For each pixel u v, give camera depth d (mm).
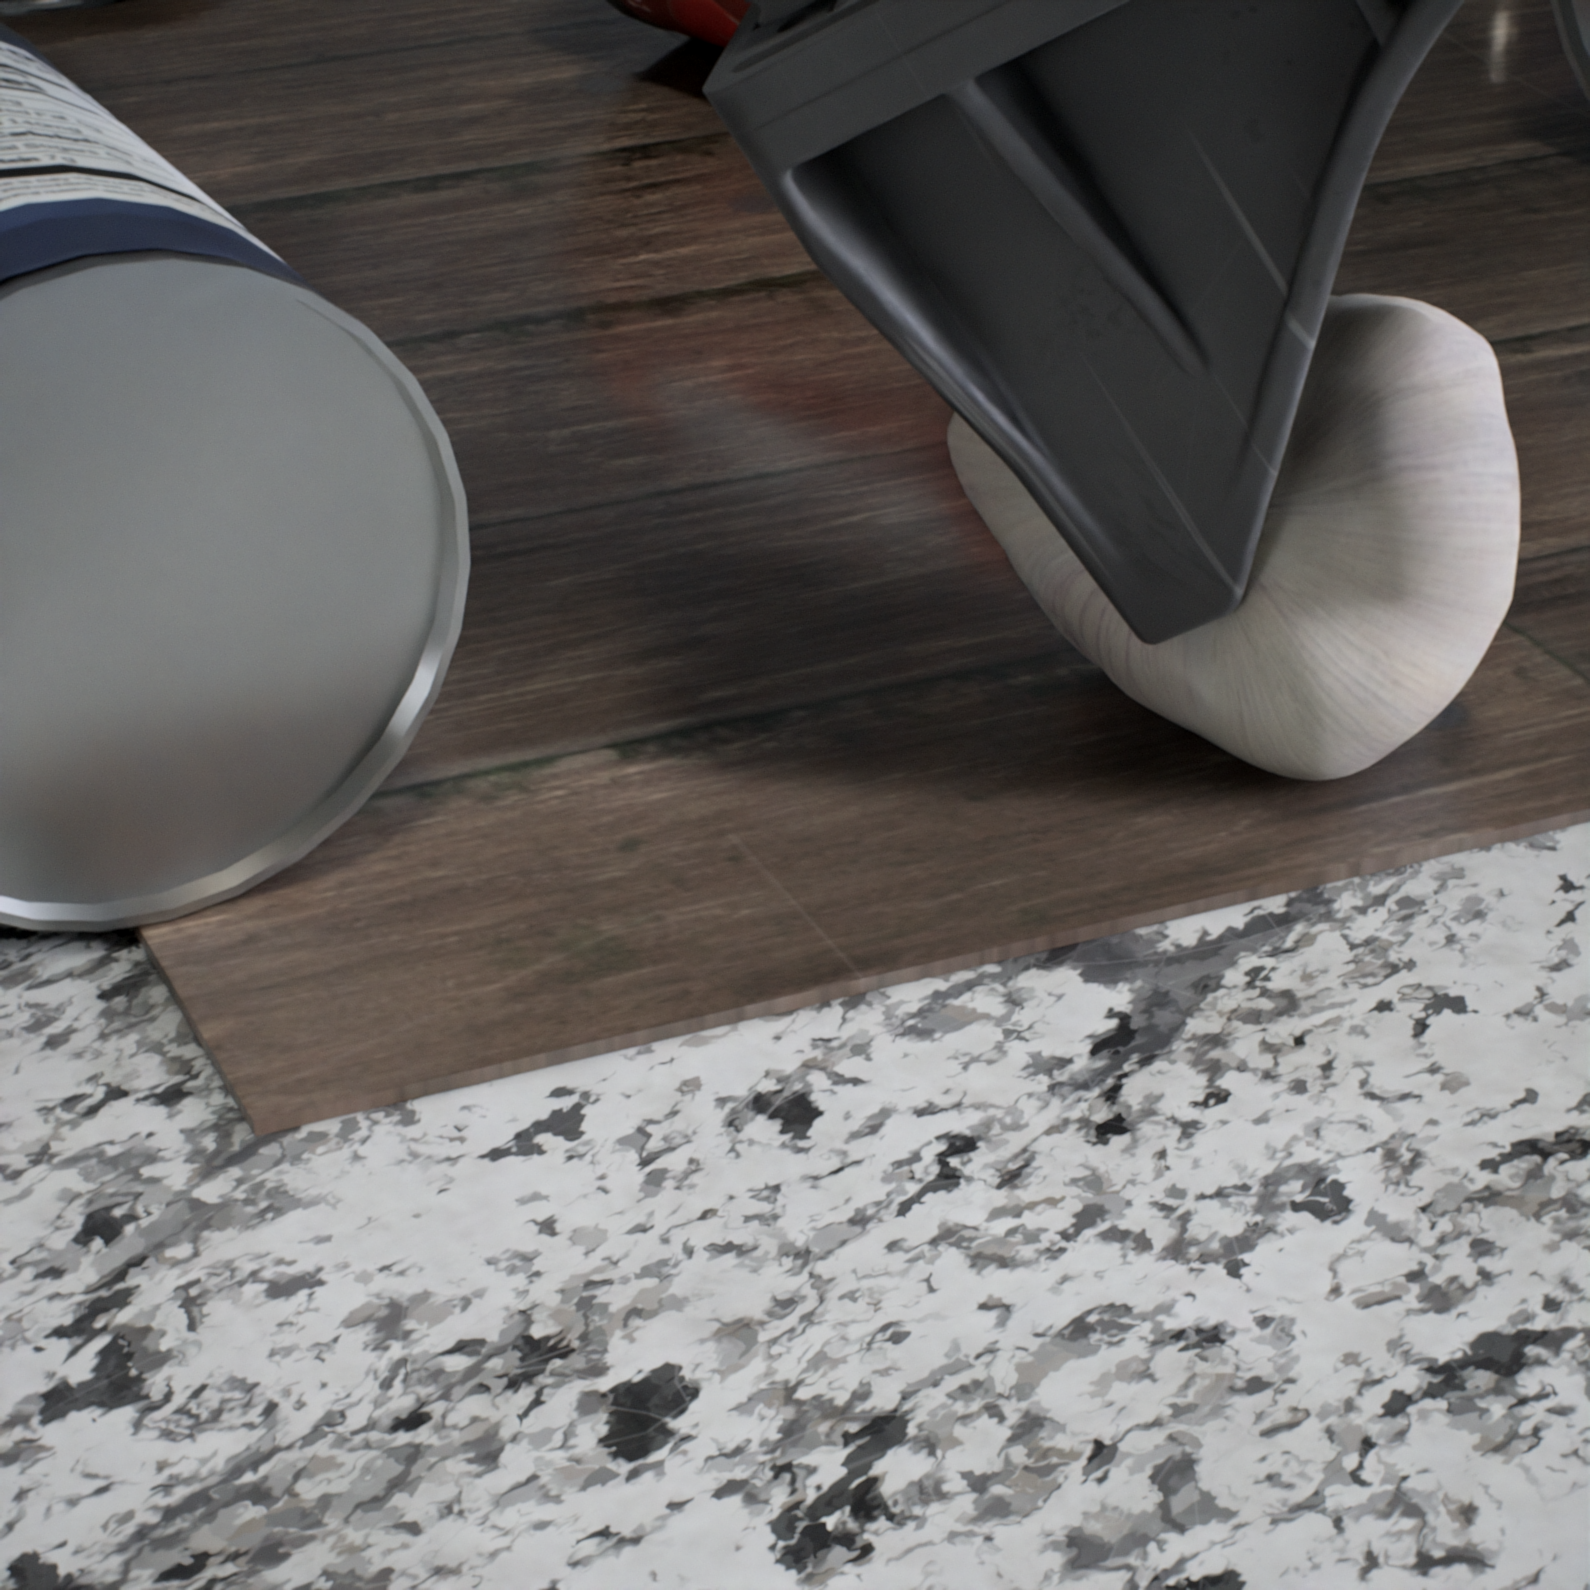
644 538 516
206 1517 344
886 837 446
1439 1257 377
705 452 540
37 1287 374
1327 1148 394
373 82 679
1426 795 454
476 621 494
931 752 463
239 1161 392
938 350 412
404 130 657
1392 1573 337
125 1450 352
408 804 453
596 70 685
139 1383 360
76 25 708
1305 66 394
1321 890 439
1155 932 431
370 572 426
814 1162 392
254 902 433
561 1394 359
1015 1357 364
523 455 539
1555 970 424
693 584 504
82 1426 355
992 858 441
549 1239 380
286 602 423
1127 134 402
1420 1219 383
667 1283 374
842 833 446
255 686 426
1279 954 427
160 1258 378
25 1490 347
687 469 535
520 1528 342
